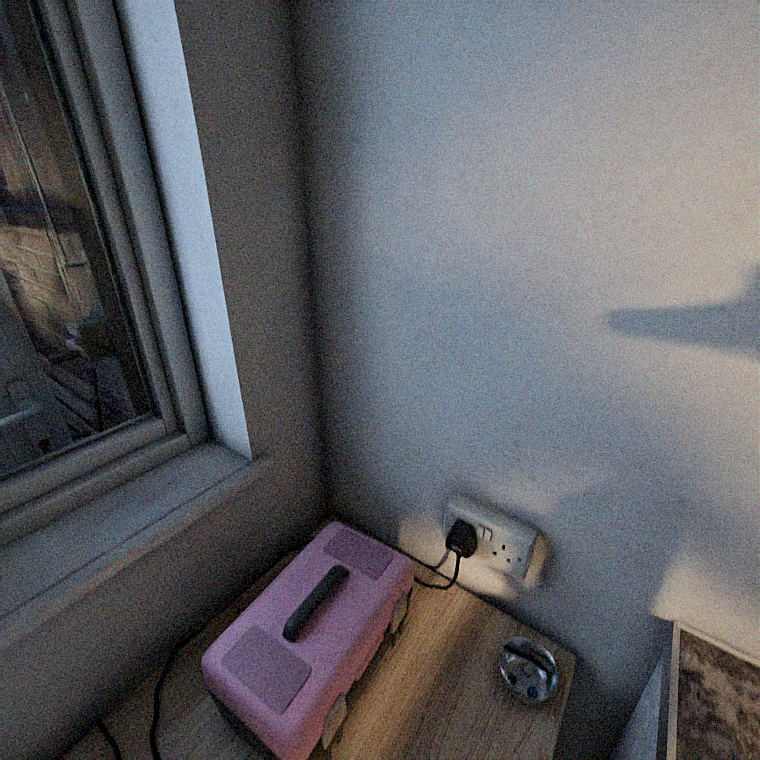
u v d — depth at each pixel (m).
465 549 0.645
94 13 0.491
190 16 0.463
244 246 0.598
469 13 0.436
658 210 0.400
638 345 0.452
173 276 0.648
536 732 0.565
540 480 0.591
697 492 0.470
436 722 0.575
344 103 0.561
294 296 0.705
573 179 0.433
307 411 0.815
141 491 0.652
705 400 0.433
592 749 0.727
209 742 0.557
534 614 0.693
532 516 0.622
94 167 0.548
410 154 0.531
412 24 0.473
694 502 0.476
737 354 0.404
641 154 0.392
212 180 0.532
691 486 0.472
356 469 0.845
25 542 0.562
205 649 0.665
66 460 0.617
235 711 0.508
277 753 0.473
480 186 0.493
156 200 0.598
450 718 0.579
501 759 0.539
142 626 0.628
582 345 0.488
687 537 0.495
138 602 0.611
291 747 0.449
